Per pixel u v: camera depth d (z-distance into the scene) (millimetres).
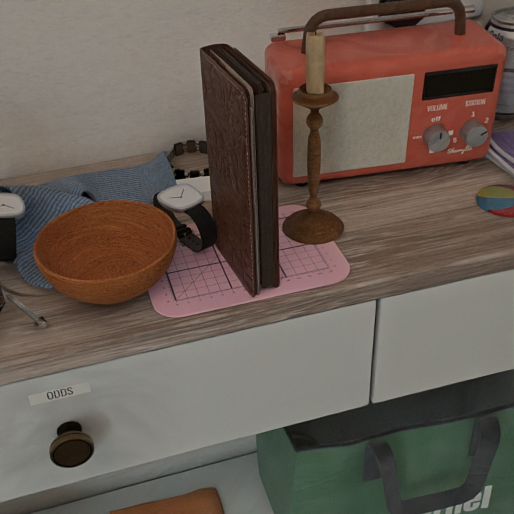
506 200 750
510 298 733
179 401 683
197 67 832
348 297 665
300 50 749
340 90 728
